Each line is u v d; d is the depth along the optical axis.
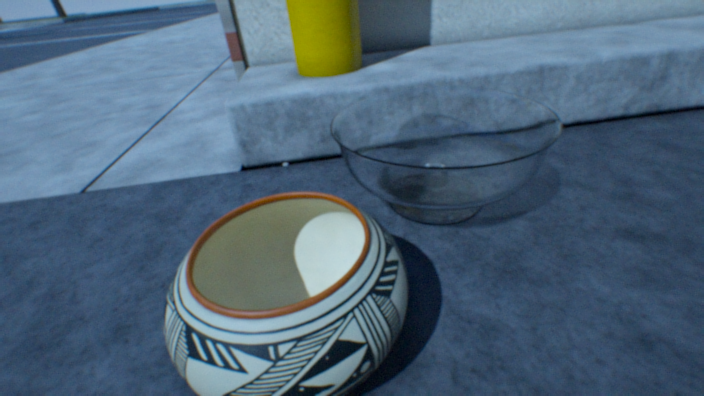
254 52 0.813
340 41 0.625
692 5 0.890
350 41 0.638
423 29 0.835
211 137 0.817
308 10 0.595
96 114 1.086
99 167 0.720
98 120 1.025
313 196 0.324
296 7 0.603
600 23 0.884
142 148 0.794
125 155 0.765
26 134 0.966
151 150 0.778
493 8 0.831
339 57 0.639
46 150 0.838
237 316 0.210
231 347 0.207
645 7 0.877
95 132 0.928
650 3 0.874
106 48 2.857
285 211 0.366
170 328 0.234
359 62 0.678
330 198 0.316
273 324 0.208
